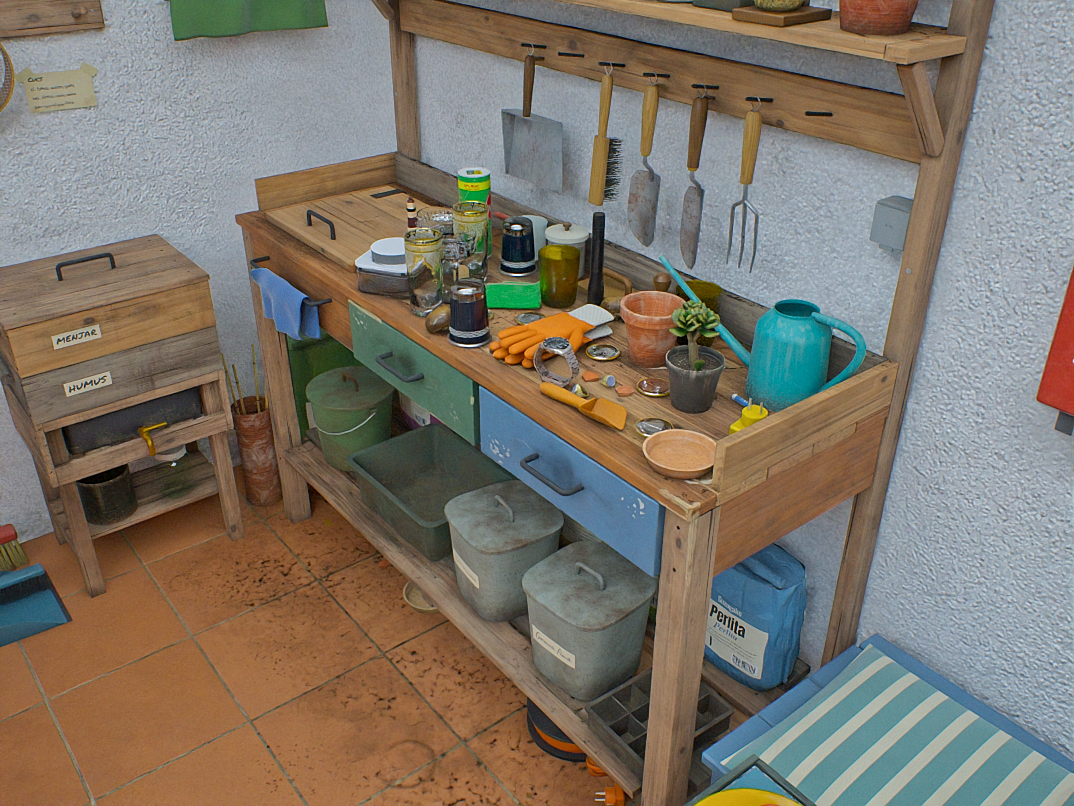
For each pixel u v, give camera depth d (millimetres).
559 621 1767
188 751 2051
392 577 2532
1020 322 1402
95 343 2193
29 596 2462
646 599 1787
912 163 1458
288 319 2114
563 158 2097
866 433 1543
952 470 1566
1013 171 1344
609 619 1739
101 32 2282
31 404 2159
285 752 2048
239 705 2160
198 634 2351
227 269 2709
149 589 2491
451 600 2085
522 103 2150
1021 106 1308
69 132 2325
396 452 2423
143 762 2026
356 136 2793
